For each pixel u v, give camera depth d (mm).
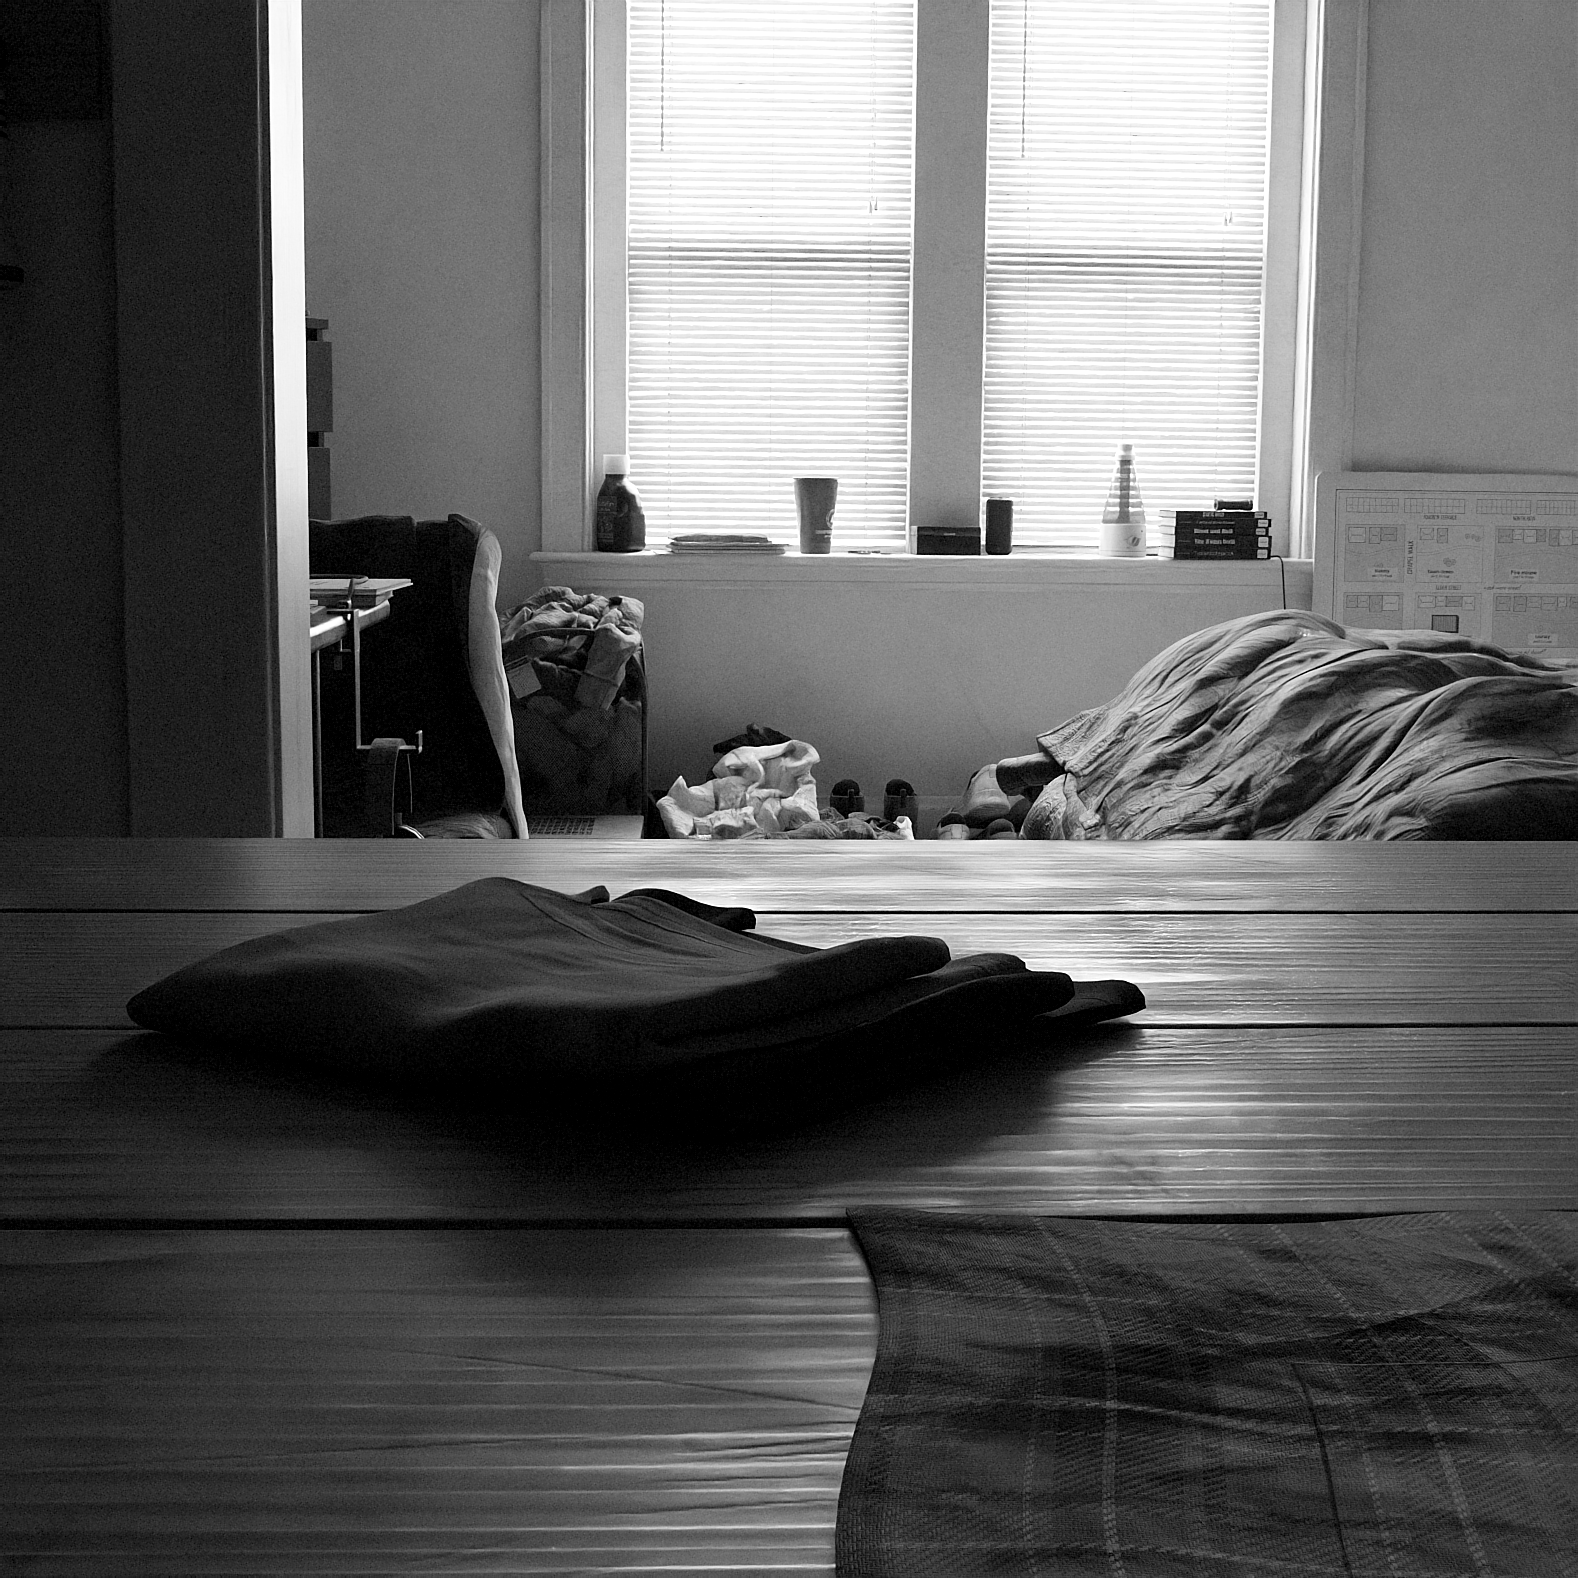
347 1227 414
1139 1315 365
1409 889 766
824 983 518
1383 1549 286
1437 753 2320
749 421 5236
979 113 5145
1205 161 5199
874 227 5183
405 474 5113
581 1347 355
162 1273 386
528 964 555
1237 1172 449
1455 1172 449
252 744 1735
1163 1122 484
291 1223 414
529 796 4752
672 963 559
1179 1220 422
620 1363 349
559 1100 485
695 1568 283
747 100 5129
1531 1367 346
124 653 1740
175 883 754
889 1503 297
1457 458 5223
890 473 5270
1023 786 3496
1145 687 3223
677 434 5238
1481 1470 309
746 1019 495
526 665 4723
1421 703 2481
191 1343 355
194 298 1685
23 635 1734
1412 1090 511
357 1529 292
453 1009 510
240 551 1714
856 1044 493
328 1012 517
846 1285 384
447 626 2838
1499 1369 345
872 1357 353
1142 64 5160
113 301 1702
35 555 1726
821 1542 290
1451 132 5115
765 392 5233
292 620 1799
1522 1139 473
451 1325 364
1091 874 790
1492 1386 339
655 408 5227
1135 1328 360
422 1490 304
